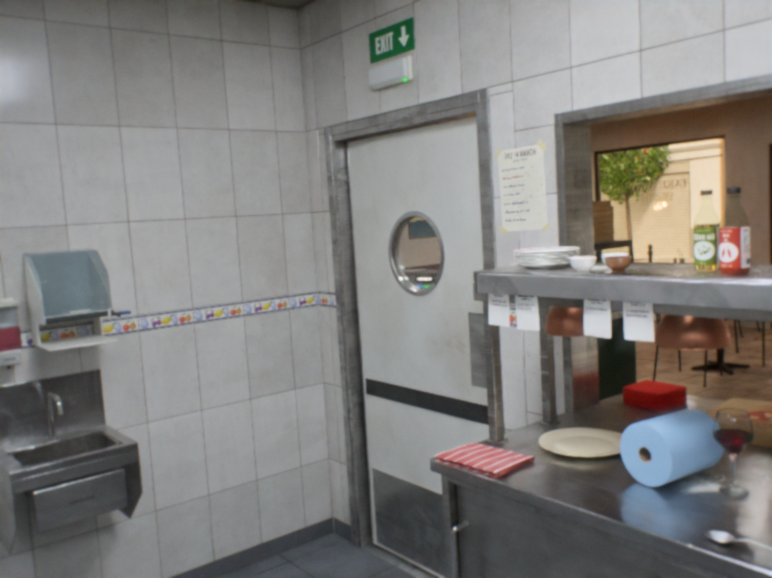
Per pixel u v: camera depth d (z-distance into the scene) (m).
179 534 3.349
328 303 3.699
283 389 3.665
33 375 2.935
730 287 1.565
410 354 3.310
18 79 2.861
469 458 2.082
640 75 2.215
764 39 1.926
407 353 3.326
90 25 3.023
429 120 2.961
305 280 3.721
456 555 2.096
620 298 1.781
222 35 3.388
